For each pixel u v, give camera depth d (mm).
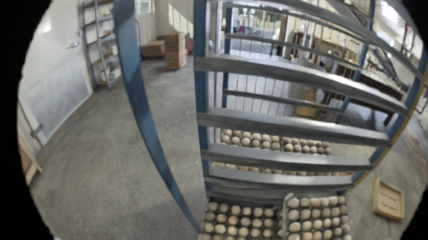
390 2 98
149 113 152
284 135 320
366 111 2133
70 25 1071
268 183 479
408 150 1261
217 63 264
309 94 1713
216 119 342
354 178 440
